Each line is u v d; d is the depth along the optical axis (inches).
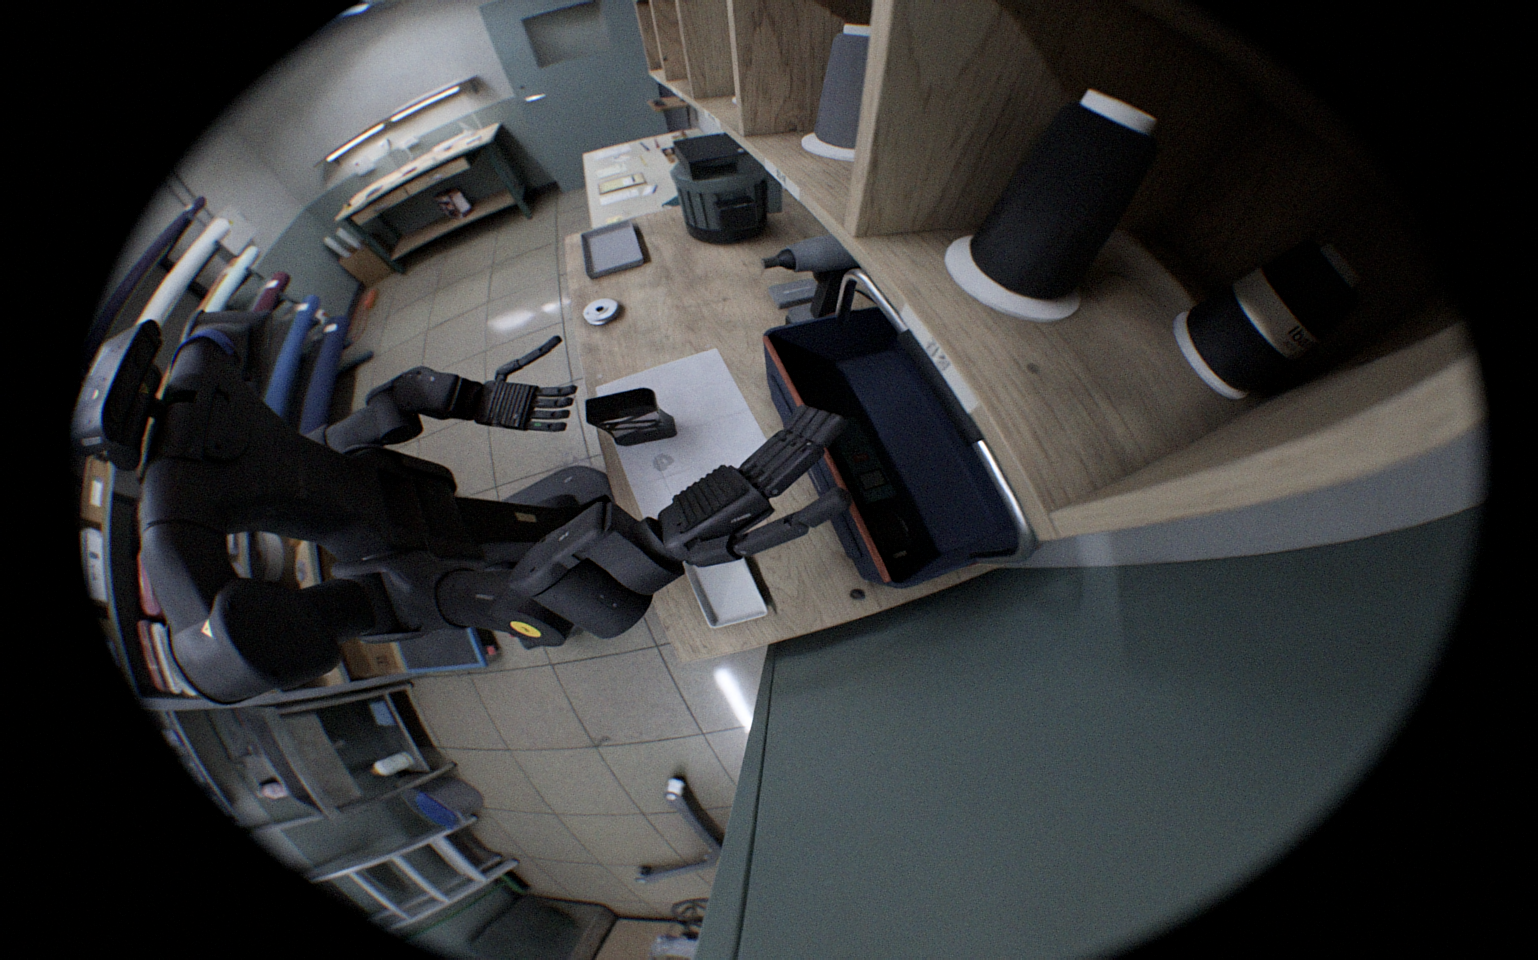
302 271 51.53
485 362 67.20
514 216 84.93
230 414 6.21
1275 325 3.71
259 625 4.69
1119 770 3.55
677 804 38.68
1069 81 2.72
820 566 21.88
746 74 6.19
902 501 22.77
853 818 5.05
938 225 6.79
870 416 24.49
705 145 21.37
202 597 3.10
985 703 8.67
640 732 46.47
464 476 59.57
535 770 42.63
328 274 62.46
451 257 80.41
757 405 25.04
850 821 4.95
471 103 45.26
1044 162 3.55
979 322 6.12
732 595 21.29
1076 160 3.14
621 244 30.44
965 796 4.78
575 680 49.06
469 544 20.72
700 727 47.03
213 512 4.77
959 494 22.85
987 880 2.16
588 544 10.91
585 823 38.86
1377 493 3.15
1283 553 6.68
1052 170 3.55
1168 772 2.75
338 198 49.27
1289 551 6.48
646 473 23.67
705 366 25.98
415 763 34.81
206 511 4.42
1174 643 6.74
